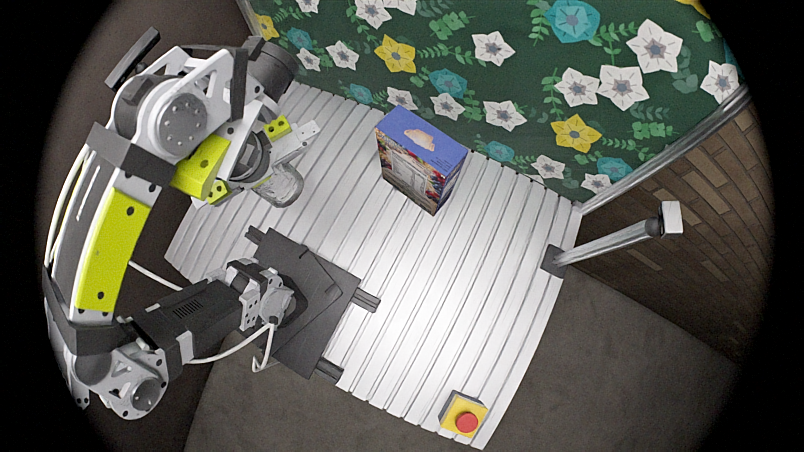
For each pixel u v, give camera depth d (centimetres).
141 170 12.8
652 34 19.9
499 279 56.8
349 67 56.1
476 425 42.2
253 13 47.4
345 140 65.1
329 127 66.1
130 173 12.0
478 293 56.1
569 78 34.0
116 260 12.3
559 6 24.8
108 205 10.8
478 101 49.0
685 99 23.5
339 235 59.2
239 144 21.0
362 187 61.9
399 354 53.0
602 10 21.8
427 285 57.7
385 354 53.0
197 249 58.2
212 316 26.2
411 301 55.8
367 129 65.8
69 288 9.4
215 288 31.1
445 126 61.3
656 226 27.6
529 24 29.6
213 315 26.4
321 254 58.1
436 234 59.2
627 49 24.2
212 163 19.4
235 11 56.1
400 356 52.9
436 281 56.8
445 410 47.4
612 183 47.8
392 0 35.5
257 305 34.0
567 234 59.2
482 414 44.9
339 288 51.9
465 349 53.2
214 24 52.8
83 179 11.4
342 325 55.6
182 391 100.2
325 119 66.8
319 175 62.7
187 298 26.7
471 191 63.0
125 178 11.9
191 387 107.5
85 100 28.9
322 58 56.4
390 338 53.9
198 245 58.5
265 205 61.0
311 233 59.3
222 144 20.2
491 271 57.2
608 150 41.4
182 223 59.9
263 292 35.7
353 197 61.3
